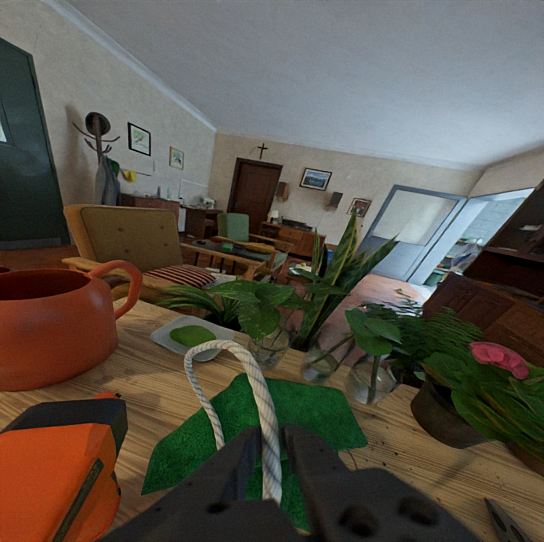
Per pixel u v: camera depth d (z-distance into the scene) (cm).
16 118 161.7
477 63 135.1
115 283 45.1
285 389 26.9
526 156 238.1
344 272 36.6
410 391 32.9
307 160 356.9
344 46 143.2
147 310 39.7
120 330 33.1
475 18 109.0
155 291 104.0
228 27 147.3
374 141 289.0
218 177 408.9
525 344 122.5
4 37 142.3
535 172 220.4
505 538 17.8
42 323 18.9
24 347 19.1
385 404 29.4
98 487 10.5
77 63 179.5
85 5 154.1
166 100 266.1
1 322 17.2
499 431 19.0
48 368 21.4
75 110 190.8
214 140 381.0
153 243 122.1
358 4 114.1
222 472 5.9
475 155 268.0
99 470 10.1
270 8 126.8
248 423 21.7
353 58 151.9
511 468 24.2
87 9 157.5
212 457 6.6
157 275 107.1
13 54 148.6
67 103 184.0
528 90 148.2
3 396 20.9
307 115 253.6
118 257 102.1
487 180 291.3
